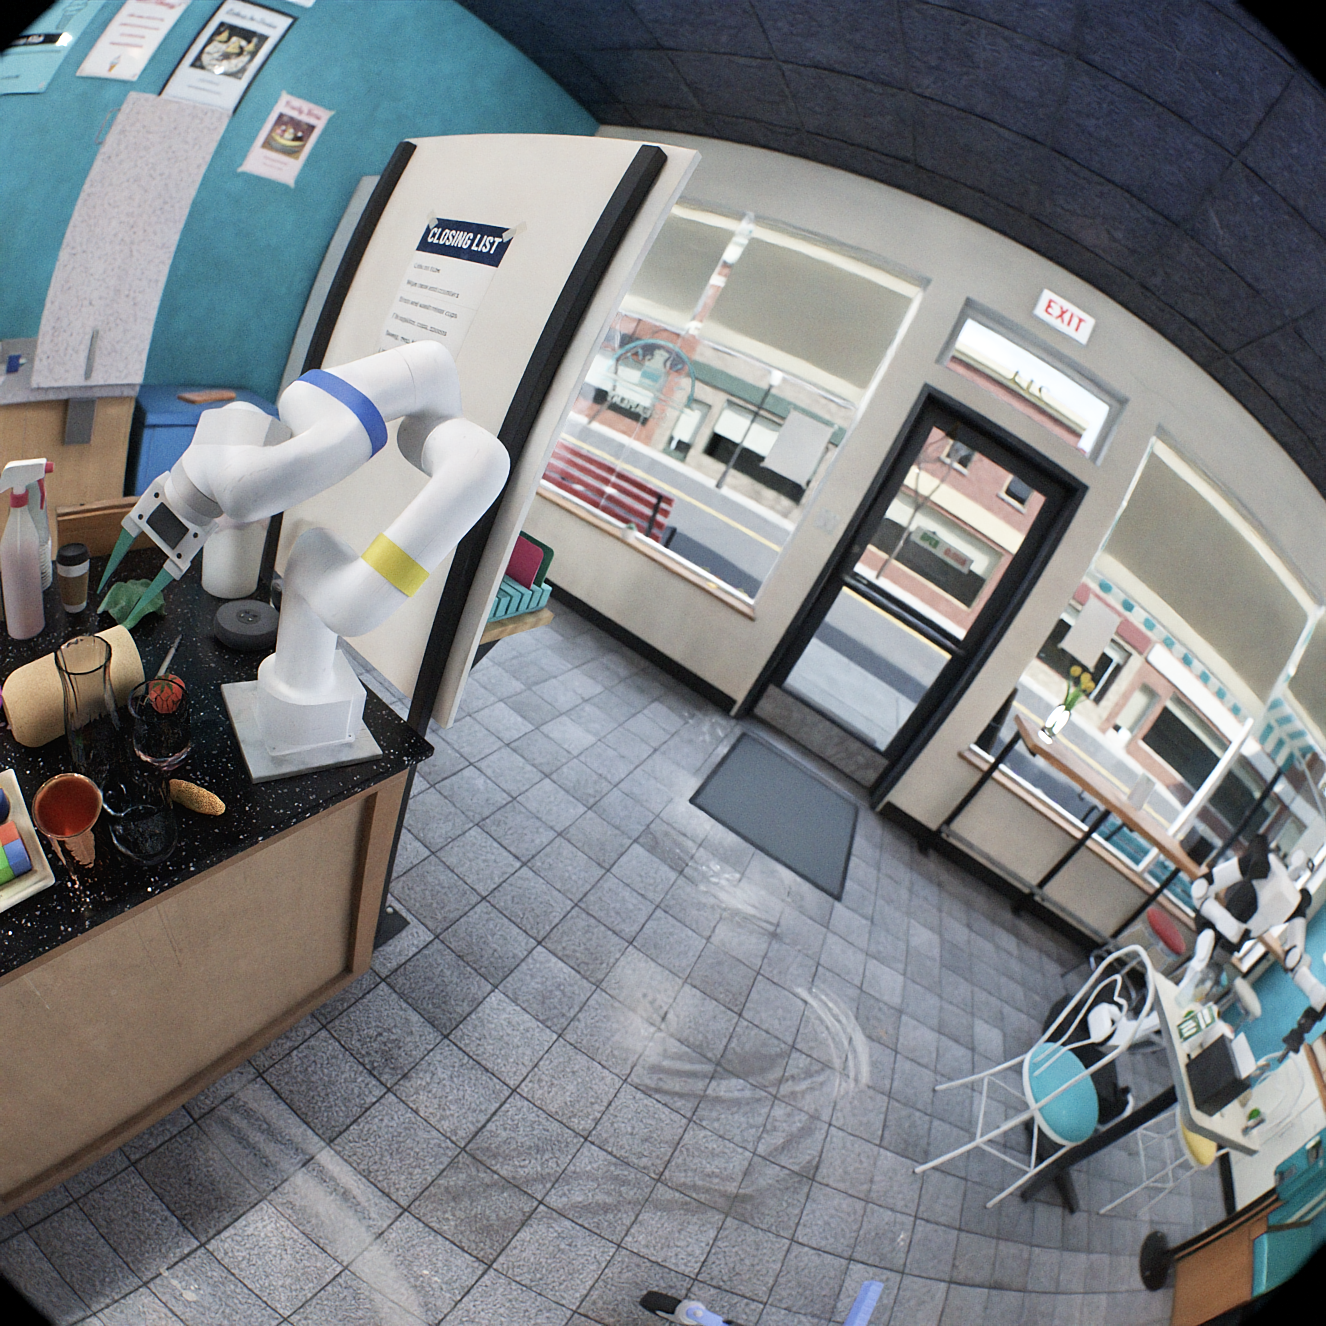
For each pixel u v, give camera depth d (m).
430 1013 1.082
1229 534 1.776
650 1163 0.940
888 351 2.448
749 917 1.839
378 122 1.537
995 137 1.183
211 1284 0.257
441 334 0.717
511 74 1.778
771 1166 1.005
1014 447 2.250
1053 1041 1.562
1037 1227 0.807
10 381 0.750
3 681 0.394
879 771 3.041
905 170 1.811
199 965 0.553
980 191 1.631
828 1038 1.460
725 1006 1.458
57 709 0.388
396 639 0.892
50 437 0.954
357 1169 0.672
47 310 0.681
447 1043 1.034
